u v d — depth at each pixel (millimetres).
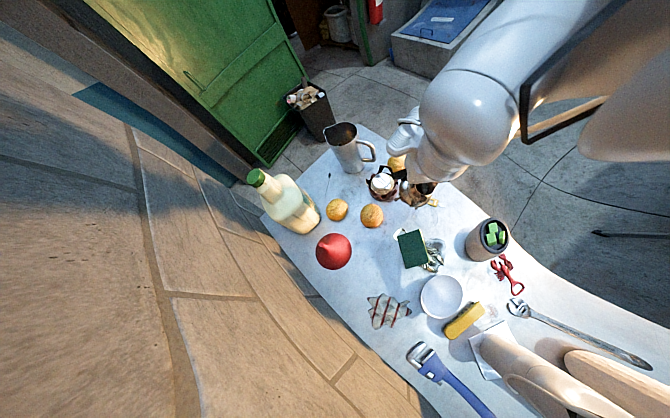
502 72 84
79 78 936
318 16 2490
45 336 117
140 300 149
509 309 461
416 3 1888
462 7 1536
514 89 84
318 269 677
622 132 63
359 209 704
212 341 181
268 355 238
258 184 495
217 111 1266
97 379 113
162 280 185
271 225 778
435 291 551
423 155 247
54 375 110
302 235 730
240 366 182
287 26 3656
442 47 1453
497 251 425
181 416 121
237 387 156
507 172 1398
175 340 148
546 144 1361
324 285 655
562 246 1121
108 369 117
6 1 749
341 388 279
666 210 1095
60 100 309
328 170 785
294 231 690
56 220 161
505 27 86
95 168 229
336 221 712
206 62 1001
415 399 411
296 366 259
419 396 442
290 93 1672
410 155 305
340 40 2415
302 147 2021
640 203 1121
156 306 156
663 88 57
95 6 758
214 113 1240
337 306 624
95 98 976
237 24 1026
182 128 1164
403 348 530
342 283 643
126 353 124
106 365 117
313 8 2380
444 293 542
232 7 985
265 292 392
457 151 125
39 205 165
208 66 1020
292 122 2141
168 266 207
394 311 535
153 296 161
